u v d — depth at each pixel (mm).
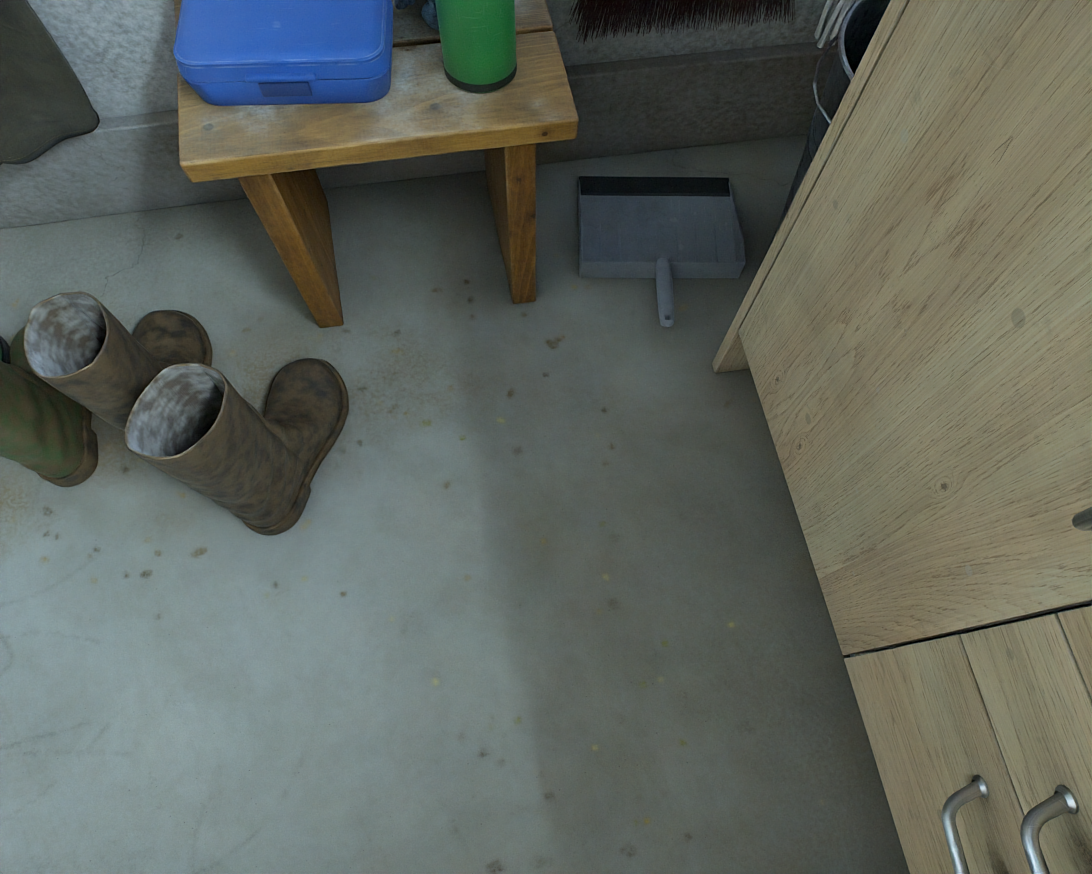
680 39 1228
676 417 1254
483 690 1105
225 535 1177
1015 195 538
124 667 1109
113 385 911
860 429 826
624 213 1383
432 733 1085
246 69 848
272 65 845
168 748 1073
